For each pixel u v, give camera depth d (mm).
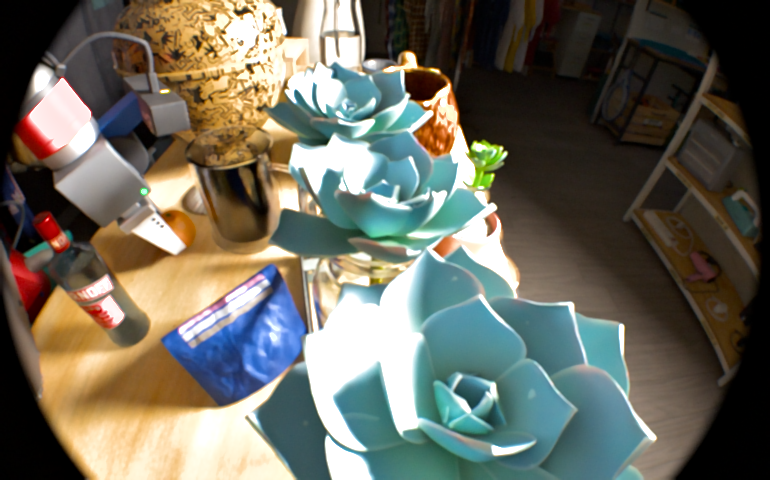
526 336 117
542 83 3931
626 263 1789
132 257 379
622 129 2727
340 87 256
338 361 101
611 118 2783
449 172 188
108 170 258
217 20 331
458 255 147
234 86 377
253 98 409
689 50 2564
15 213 878
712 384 1252
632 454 66
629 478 84
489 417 104
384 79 259
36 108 203
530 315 115
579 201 2189
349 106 252
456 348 117
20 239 981
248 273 373
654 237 1789
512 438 93
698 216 1853
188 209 446
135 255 381
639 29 2518
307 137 236
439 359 116
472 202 183
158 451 237
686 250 1719
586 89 3939
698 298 1469
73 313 317
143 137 1377
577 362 100
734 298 1469
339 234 182
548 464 87
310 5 905
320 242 172
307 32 938
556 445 90
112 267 366
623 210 2149
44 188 1569
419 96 533
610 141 2905
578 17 3556
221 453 242
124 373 279
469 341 117
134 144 282
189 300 342
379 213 137
